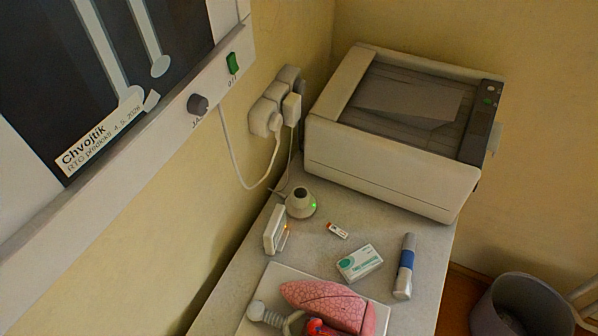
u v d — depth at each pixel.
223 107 0.728
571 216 1.347
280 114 0.855
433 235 0.978
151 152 0.440
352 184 1.031
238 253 0.944
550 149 1.196
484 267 1.743
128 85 0.382
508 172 1.316
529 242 1.514
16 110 0.297
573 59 1.000
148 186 0.598
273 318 0.798
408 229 0.987
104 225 0.412
